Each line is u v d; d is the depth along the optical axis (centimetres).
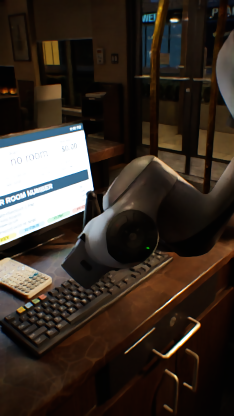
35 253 101.2
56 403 60.2
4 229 95.3
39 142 99.9
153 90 144.6
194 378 97.6
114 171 457.5
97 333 72.0
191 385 107.2
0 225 94.4
